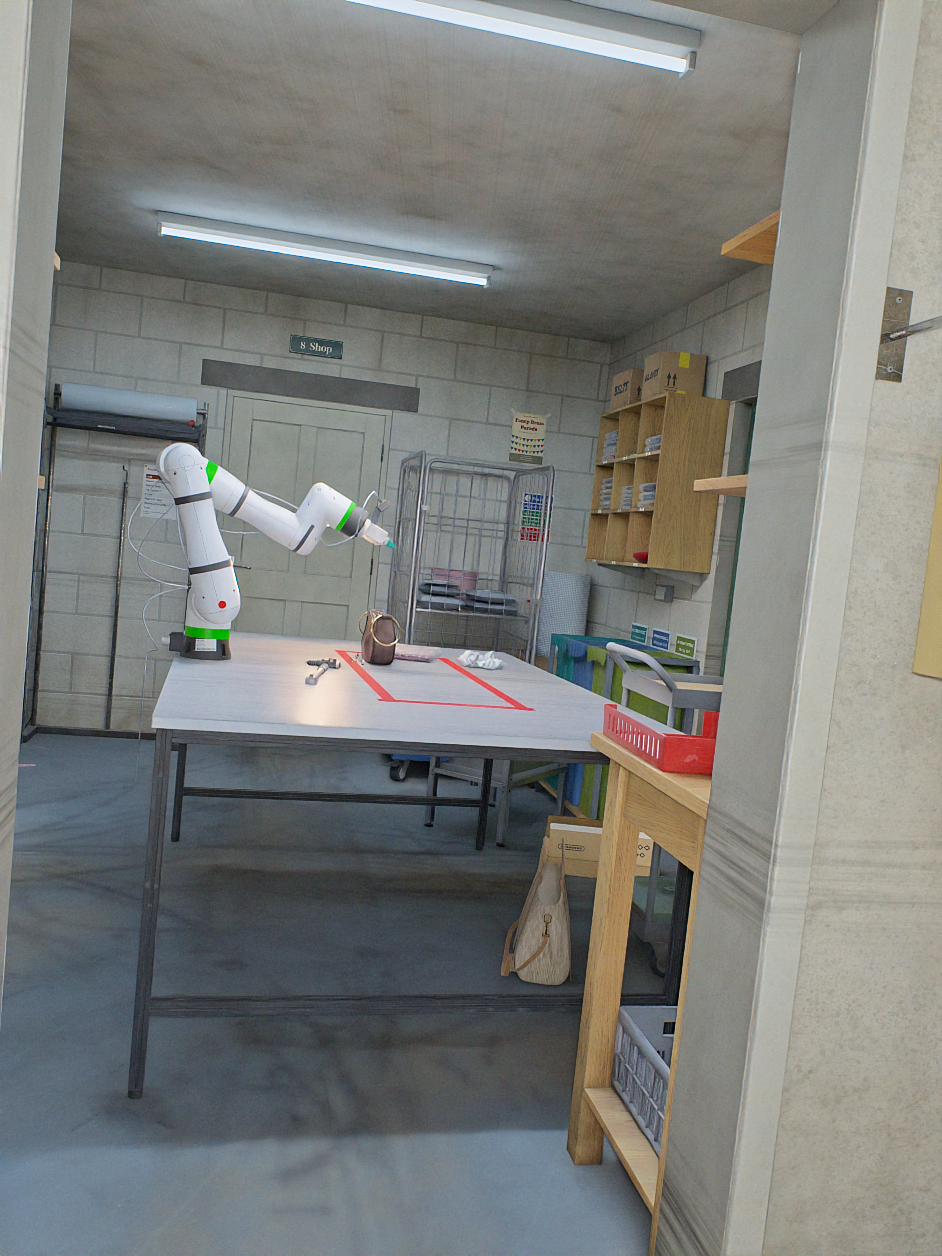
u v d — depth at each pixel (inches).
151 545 226.78
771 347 58.64
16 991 103.29
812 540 52.76
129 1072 86.01
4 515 45.76
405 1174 79.77
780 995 54.26
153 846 84.97
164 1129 82.45
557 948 116.40
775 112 115.31
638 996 97.11
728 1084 56.32
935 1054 57.22
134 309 221.55
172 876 141.33
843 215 52.27
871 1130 56.82
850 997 55.75
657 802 74.91
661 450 176.77
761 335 169.43
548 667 213.08
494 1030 105.40
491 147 133.47
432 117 126.02
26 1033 95.26
